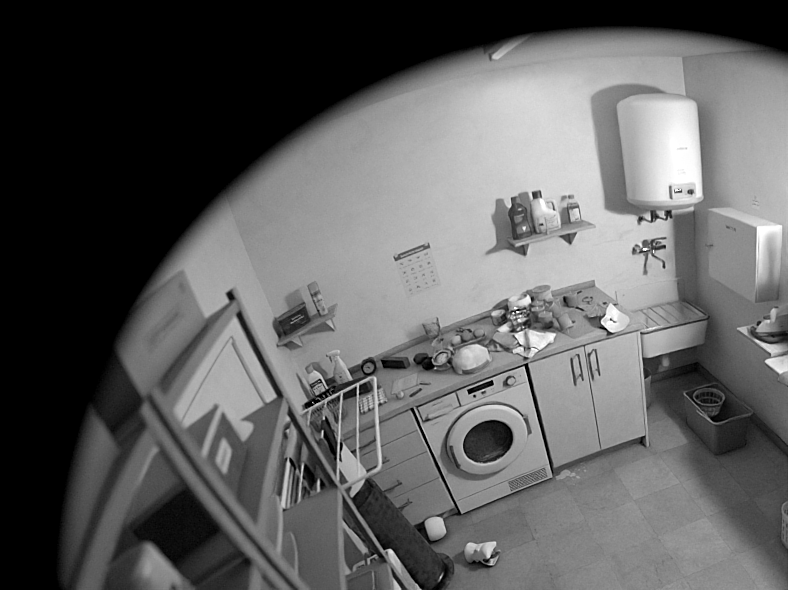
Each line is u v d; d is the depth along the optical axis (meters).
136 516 0.624
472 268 2.363
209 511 0.617
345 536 2.455
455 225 2.104
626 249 2.623
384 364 2.440
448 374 2.289
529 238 2.205
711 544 2.659
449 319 2.560
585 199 2.255
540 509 2.919
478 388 2.351
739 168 1.912
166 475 0.679
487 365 2.283
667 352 3.007
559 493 2.976
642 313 3.034
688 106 1.590
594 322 2.426
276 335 1.992
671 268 2.838
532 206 2.096
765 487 2.855
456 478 2.731
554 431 2.750
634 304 2.962
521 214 2.098
